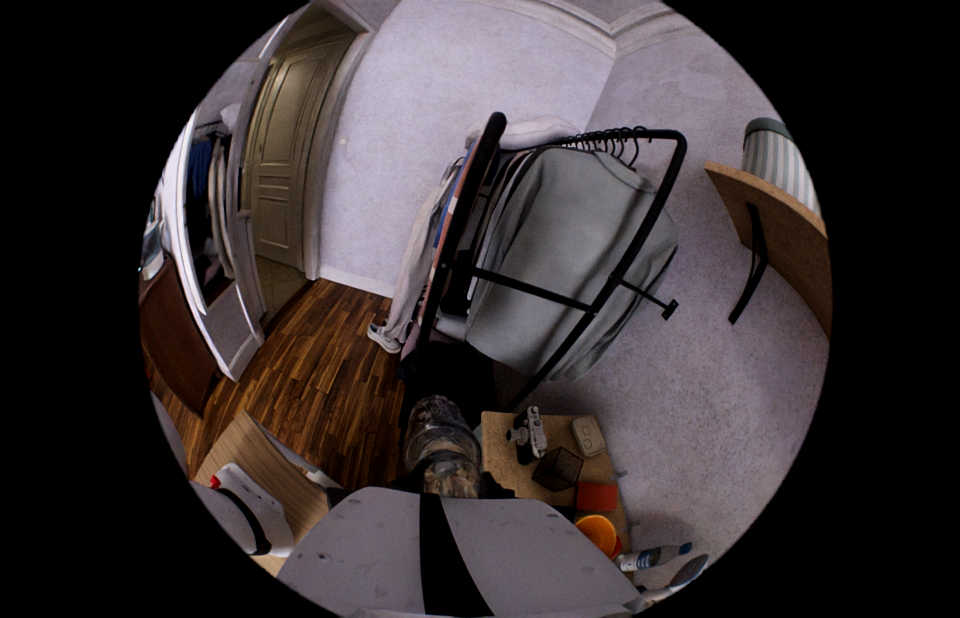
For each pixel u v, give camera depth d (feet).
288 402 2.636
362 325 4.990
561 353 1.703
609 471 1.424
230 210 1.444
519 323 2.242
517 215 1.760
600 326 1.945
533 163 1.566
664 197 0.951
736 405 0.644
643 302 1.661
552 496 1.163
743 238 0.732
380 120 3.414
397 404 3.804
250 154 2.641
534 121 2.740
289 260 5.177
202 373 1.202
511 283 1.301
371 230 5.036
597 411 2.080
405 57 2.425
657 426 1.297
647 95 1.686
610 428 1.804
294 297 4.540
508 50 2.506
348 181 4.185
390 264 5.658
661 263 1.462
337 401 3.247
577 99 3.265
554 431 1.708
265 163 3.150
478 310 2.322
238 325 2.262
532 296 2.078
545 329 2.244
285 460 0.703
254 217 4.011
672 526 0.513
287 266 5.226
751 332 0.687
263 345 3.082
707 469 0.611
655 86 1.435
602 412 2.005
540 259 1.888
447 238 1.113
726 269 0.994
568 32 1.900
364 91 2.830
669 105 1.326
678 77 0.883
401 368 3.578
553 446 1.570
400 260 5.613
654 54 1.030
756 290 0.677
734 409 0.648
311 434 2.475
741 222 0.621
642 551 0.462
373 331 4.870
